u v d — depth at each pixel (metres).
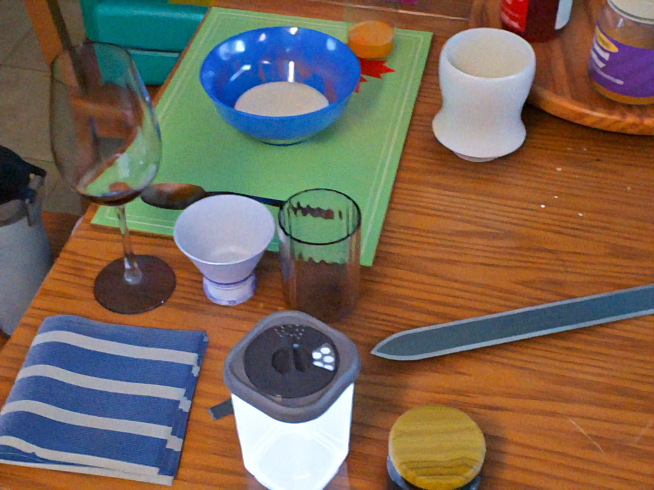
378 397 0.796
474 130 0.959
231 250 0.874
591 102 1.015
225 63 1.030
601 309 0.856
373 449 0.761
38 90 2.349
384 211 0.943
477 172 0.990
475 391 0.800
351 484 0.740
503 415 0.784
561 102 1.006
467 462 0.680
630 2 0.939
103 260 0.903
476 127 0.956
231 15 1.183
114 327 0.839
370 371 0.814
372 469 0.749
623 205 0.956
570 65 1.061
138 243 0.919
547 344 0.834
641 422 0.779
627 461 0.754
